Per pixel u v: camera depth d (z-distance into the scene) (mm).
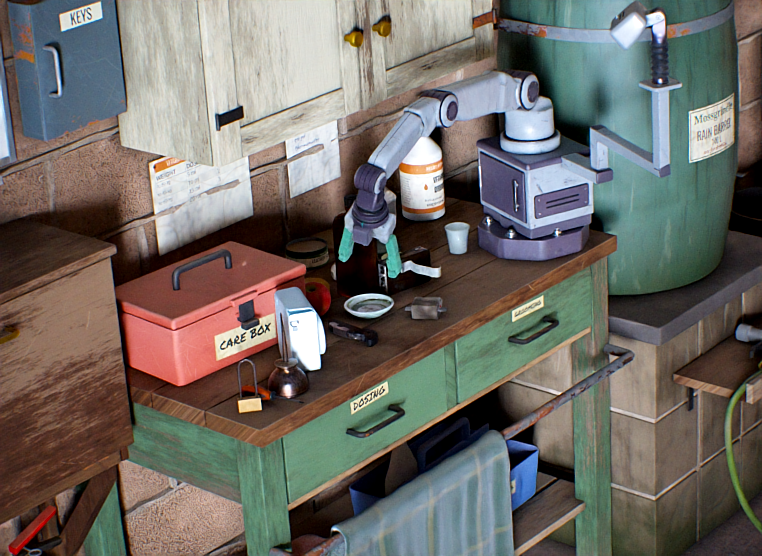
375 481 4412
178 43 3620
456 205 4433
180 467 3692
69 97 3617
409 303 3942
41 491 3545
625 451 4515
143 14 3656
